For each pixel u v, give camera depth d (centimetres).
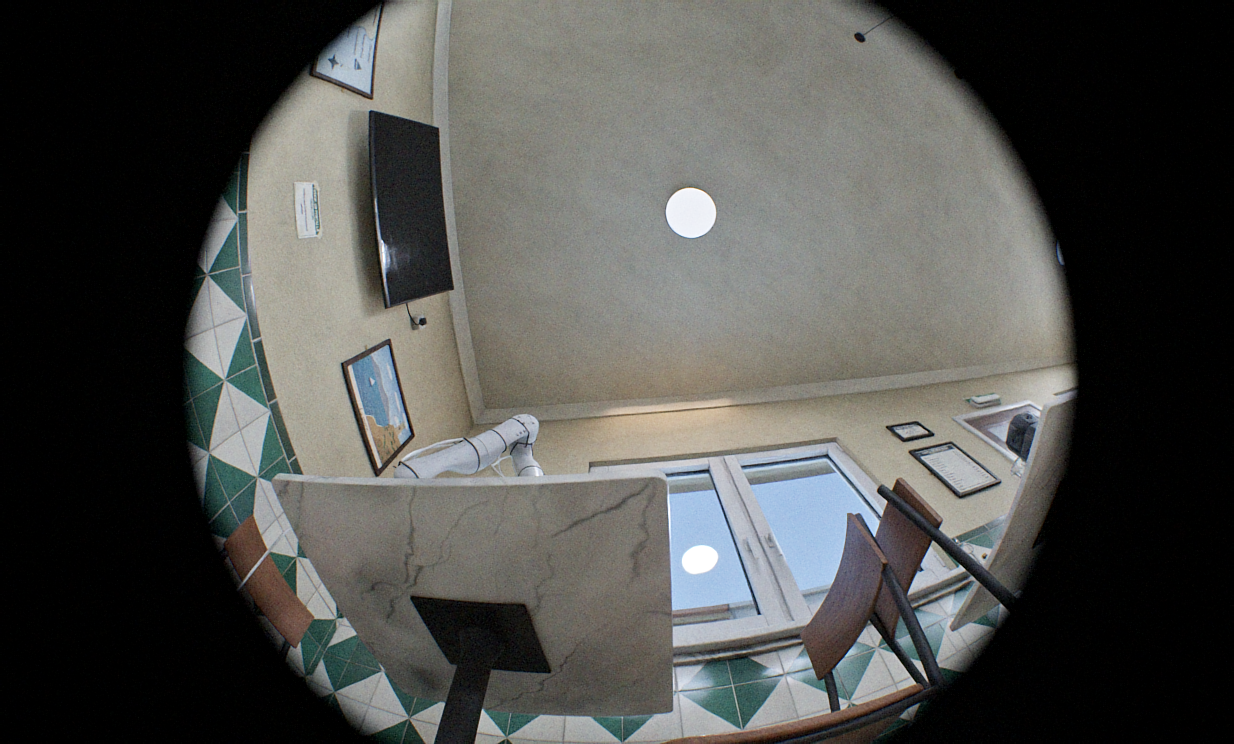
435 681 69.5
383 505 52.5
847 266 244.7
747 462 203.4
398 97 158.0
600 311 252.5
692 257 242.8
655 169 225.2
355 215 138.3
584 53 199.2
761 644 96.8
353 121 124.9
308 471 106.7
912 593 96.2
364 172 140.8
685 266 244.5
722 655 95.4
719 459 205.6
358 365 142.1
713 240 239.5
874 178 224.7
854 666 83.1
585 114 213.1
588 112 212.7
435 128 170.4
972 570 41.7
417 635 63.2
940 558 112.1
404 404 176.2
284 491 52.3
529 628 60.0
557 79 204.7
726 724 75.2
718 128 216.9
